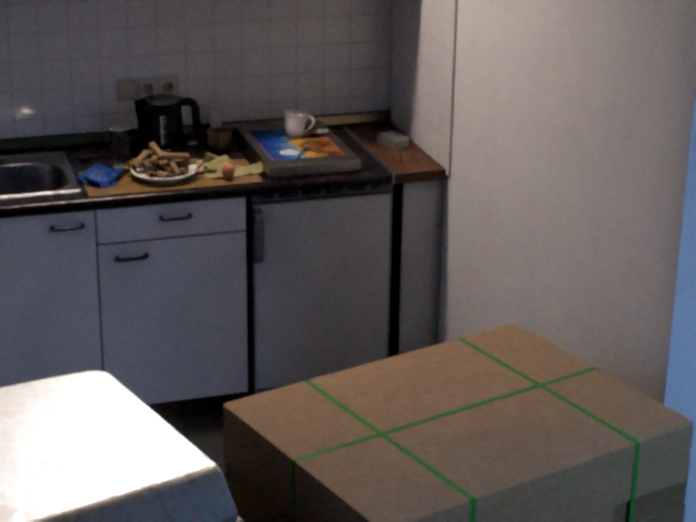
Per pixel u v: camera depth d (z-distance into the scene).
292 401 3.596
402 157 5.305
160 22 5.322
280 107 5.570
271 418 3.514
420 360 3.816
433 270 5.353
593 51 4.055
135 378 5.133
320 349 5.331
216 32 5.396
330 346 5.339
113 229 4.920
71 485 2.950
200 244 5.031
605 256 4.107
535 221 4.532
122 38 5.302
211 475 3.011
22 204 4.798
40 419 3.202
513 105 4.604
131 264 4.982
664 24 3.677
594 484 3.391
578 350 4.330
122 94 5.362
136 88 5.375
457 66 5.018
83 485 2.950
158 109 5.144
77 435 3.139
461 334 5.229
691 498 4.008
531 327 4.639
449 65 5.065
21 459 3.042
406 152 5.359
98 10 5.241
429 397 3.626
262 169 5.125
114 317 5.031
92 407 3.256
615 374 4.118
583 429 3.486
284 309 5.233
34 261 4.878
